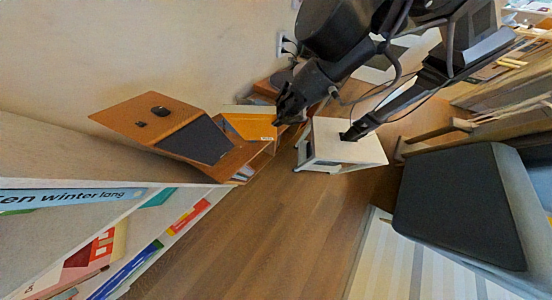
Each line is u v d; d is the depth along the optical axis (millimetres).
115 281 518
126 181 217
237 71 553
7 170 125
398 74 122
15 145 159
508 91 1428
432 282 709
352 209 910
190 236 759
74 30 223
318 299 647
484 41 171
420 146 1271
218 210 849
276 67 753
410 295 674
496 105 1617
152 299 611
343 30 101
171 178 343
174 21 308
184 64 384
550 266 346
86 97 283
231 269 689
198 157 322
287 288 662
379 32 116
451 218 544
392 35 118
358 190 995
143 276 652
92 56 254
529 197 461
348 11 90
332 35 104
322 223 846
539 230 397
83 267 342
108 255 396
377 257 757
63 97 260
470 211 513
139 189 280
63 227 248
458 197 577
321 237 801
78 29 225
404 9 103
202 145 308
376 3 96
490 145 629
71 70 246
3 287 200
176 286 640
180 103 263
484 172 563
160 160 448
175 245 731
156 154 496
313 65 153
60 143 216
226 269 688
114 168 235
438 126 1522
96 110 308
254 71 634
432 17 121
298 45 774
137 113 238
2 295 196
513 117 743
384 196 981
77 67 249
